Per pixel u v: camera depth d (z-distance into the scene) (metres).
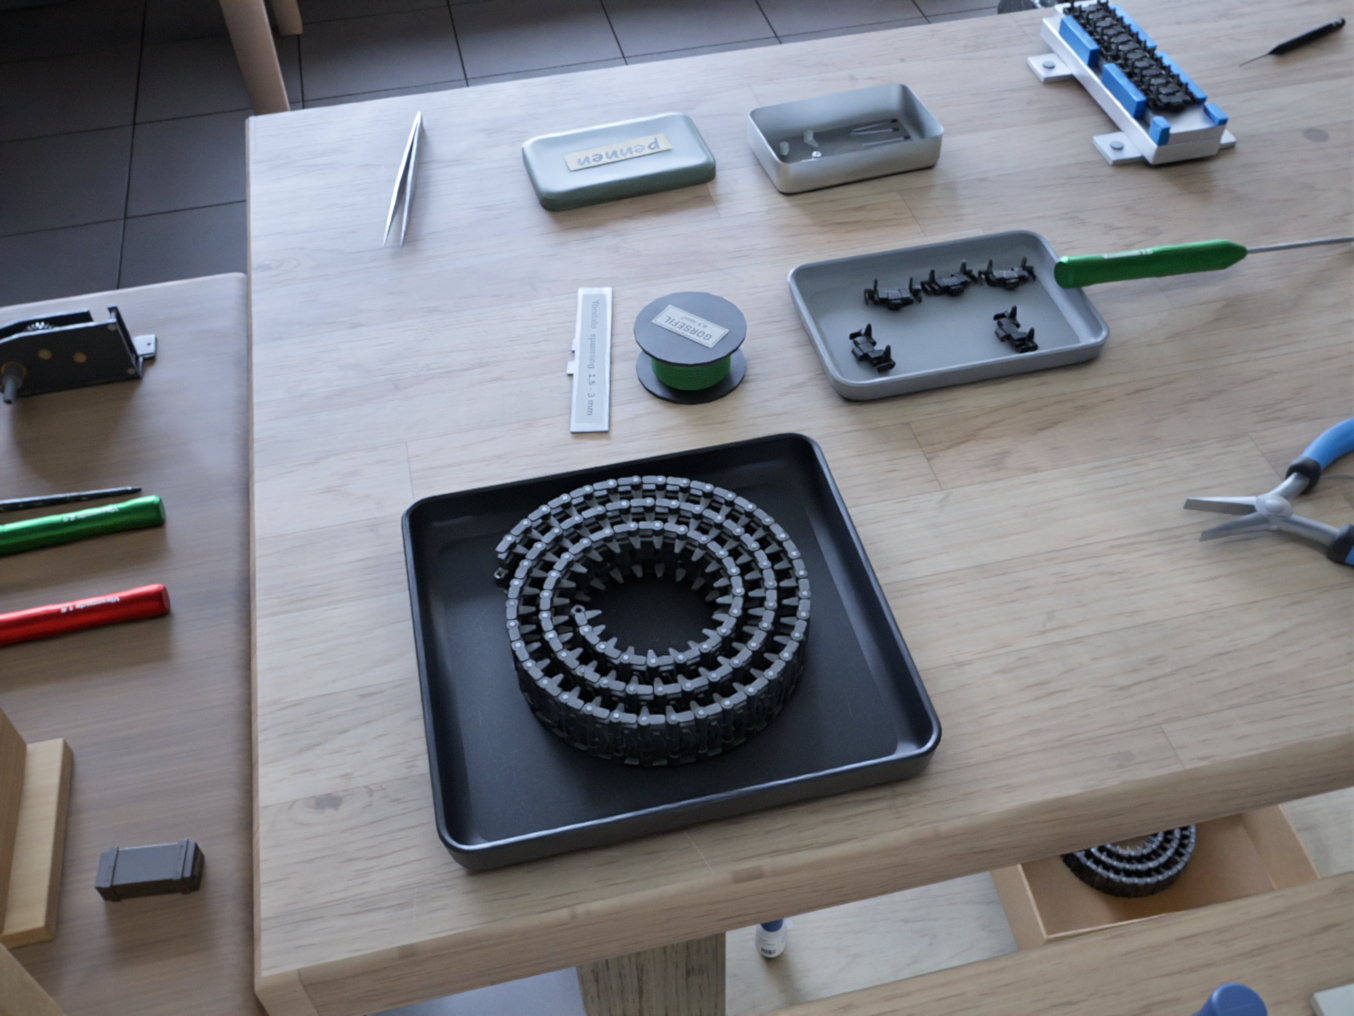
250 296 0.642
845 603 0.498
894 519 0.531
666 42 2.528
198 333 0.780
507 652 0.487
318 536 0.532
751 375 0.593
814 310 0.618
